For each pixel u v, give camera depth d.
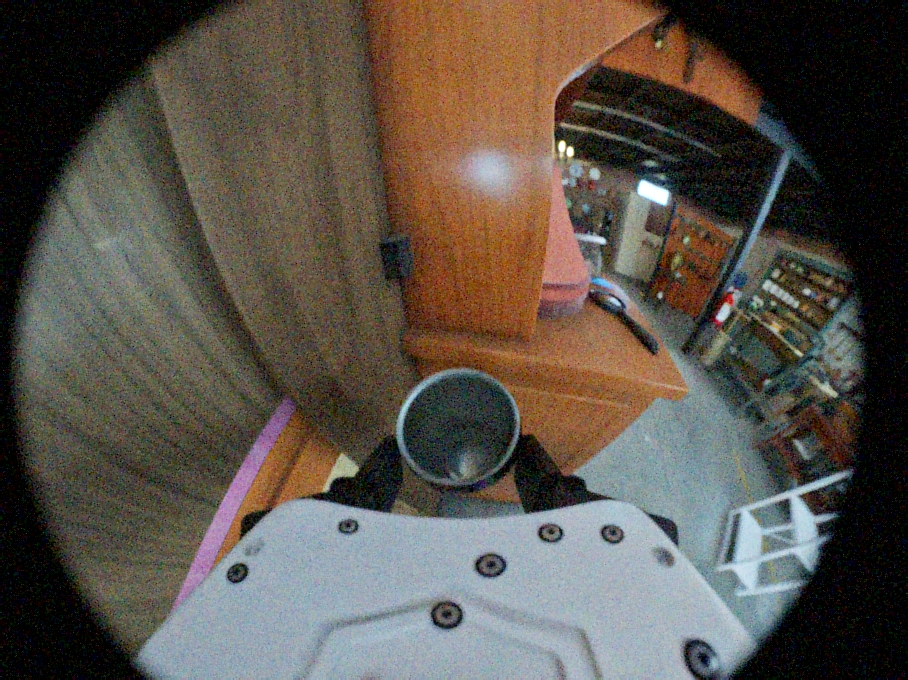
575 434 0.333
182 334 0.060
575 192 2.603
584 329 0.251
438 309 0.242
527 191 0.122
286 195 0.069
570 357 0.214
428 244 0.188
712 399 0.878
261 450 0.128
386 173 0.137
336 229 0.117
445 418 0.172
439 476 0.180
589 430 0.313
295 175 0.066
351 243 0.137
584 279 0.246
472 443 0.191
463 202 0.147
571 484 0.061
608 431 0.298
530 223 0.143
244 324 0.075
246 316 0.073
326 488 0.204
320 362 0.136
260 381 0.128
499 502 0.845
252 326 0.078
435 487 0.092
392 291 0.217
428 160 0.122
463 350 0.242
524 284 0.188
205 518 0.062
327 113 0.055
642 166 1.359
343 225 0.121
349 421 0.180
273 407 0.143
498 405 0.136
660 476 0.681
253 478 0.116
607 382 0.202
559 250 0.222
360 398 0.194
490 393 0.130
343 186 0.104
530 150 0.093
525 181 0.116
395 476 0.098
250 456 0.116
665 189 1.600
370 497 0.070
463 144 0.105
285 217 0.075
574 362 0.208
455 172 0.127
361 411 0.198
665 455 0.756
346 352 0.164
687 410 0.910
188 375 0.067
